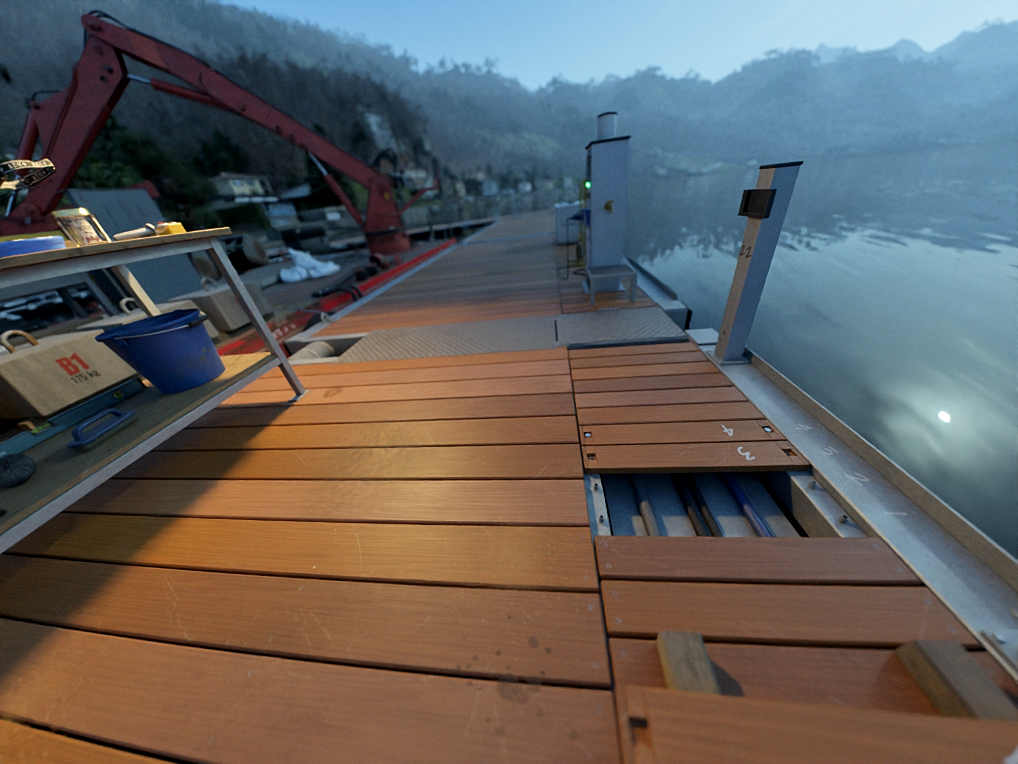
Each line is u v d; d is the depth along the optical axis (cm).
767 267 108.5
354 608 64.4
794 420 96.3
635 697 42.7
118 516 94.2
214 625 64.1
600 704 48.2
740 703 40.9
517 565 68.4
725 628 54.5
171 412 99.8
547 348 161.5
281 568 73.8
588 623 57.7
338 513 86.1
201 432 131.5
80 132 401.0
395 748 46.3
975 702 39.5
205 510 92.5
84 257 78.6
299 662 57.2
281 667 56.7
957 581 55.6
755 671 49.3
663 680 49.7
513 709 48.8
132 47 387.9
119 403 111.2
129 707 53.2
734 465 84.7
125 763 47.0
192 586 72.1
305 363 184.4
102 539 87.0
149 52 398.8
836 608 54.8
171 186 468.0
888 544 63.0
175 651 60.5
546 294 248.4
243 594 69.3
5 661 61.1
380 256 452.8
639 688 43.4
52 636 64.9
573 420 109.4
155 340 101.8
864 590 56.6
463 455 100.6
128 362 102.9
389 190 606.7
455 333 195.7
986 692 40.1
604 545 70.0
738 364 127.4
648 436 98.2
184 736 49.4
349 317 260.8
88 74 384.4
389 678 53.8
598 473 90.8
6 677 58.5
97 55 381.7
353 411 131.5
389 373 158.8
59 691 56.0
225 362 134.6
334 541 78.6
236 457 113.4
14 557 84.5
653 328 166.6
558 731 46.2
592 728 46.0
